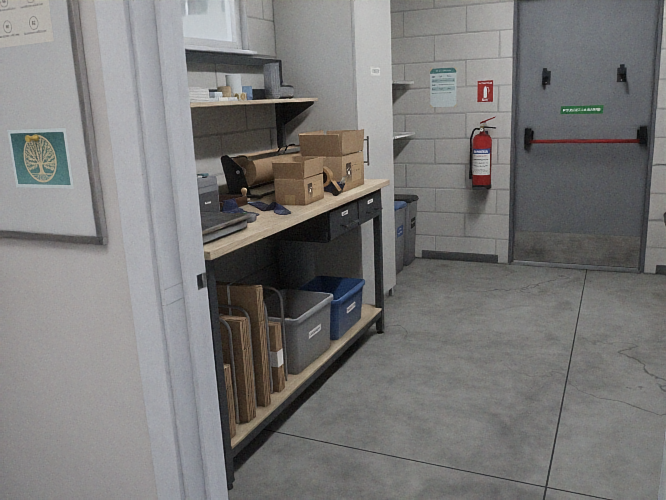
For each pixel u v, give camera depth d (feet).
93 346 3.807
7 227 3.829
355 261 12.069
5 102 3.576
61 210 3.593
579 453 7.635
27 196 3.686
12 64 3.481
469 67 15.454
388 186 13.118
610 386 9.318
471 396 9.223
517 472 7.317
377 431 8.373
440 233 16.820
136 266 3.443
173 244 3.500
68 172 3.496
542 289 14.023
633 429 8.107
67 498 4.306
